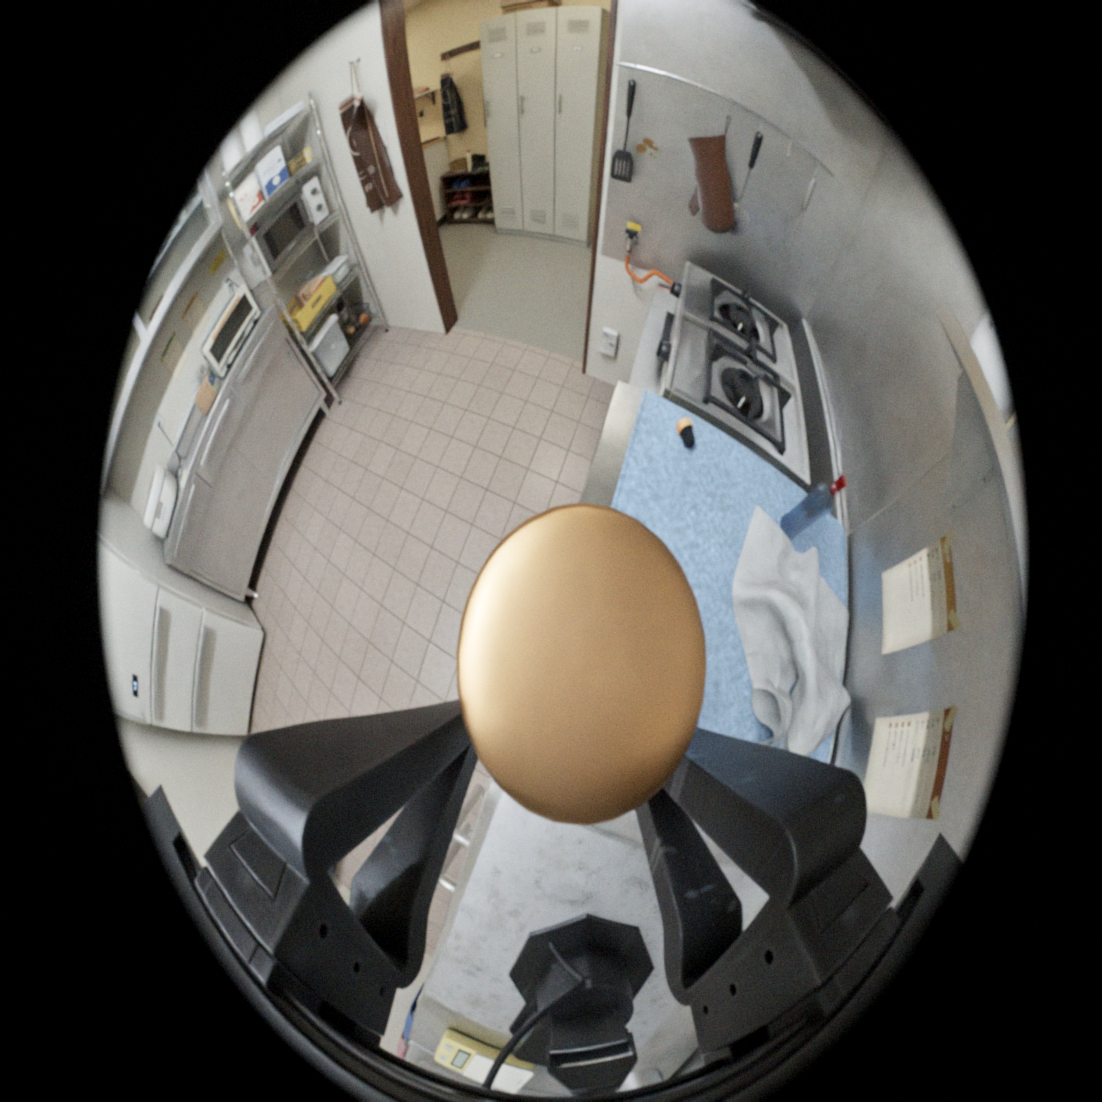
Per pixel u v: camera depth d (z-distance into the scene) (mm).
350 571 1204
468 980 221
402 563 1223
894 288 207
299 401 1178
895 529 291
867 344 363
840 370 496
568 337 1591
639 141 519
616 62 282
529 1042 151
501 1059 64
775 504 439
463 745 70
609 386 1495
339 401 1459
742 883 268
